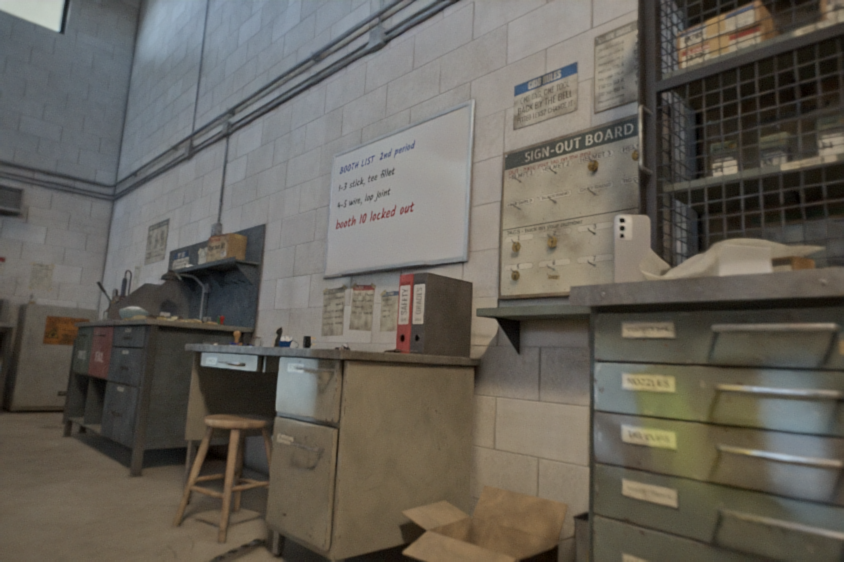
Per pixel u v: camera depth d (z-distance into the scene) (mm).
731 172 1472
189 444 2663
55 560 1868
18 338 5804
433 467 2049
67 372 5887
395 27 3033
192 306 4480
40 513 2371
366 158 3038
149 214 5697
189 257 4674
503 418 2155
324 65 3535
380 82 3063
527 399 2088
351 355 1804
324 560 2000
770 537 931
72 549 1976
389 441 1910
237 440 2272
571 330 1994
